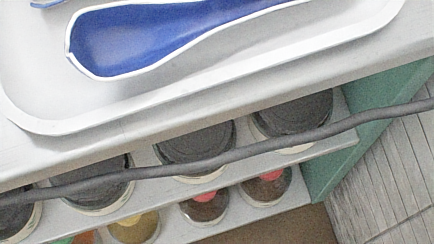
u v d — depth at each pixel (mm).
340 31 450
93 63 441
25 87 451
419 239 859
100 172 726
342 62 462
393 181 891
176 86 444
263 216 1211
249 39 459
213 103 457
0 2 460
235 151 468
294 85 460
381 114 466
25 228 761
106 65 444
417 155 780
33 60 457
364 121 467
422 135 747
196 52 458
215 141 732
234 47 457
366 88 745
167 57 437
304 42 449
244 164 820
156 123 454
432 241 815
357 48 463
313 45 449
